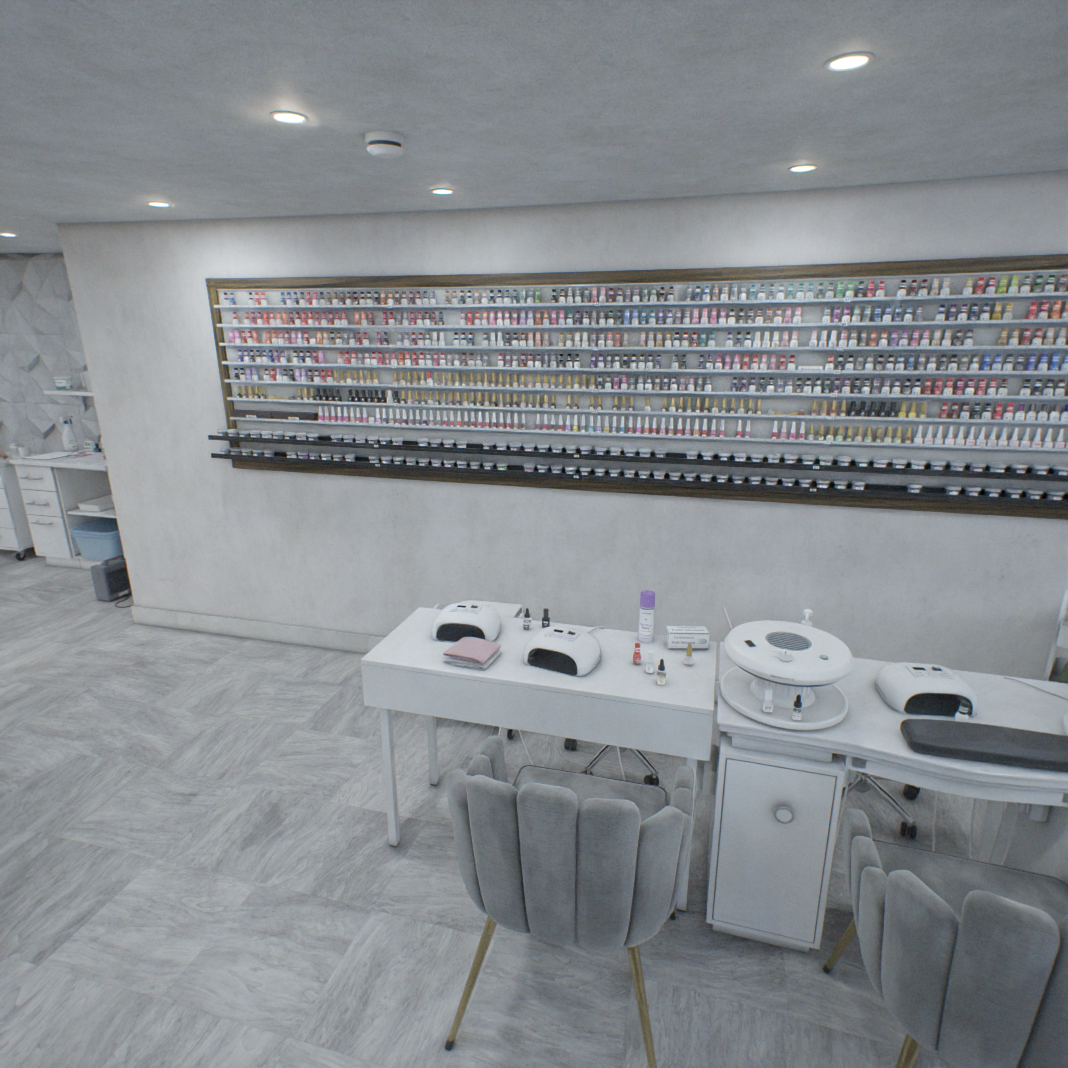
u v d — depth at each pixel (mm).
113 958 2039
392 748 2336
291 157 2145
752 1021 1846
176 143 2008
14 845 2483
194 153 2117
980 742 1678
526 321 3090
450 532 3519
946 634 2991
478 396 3225
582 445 3184
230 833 2518
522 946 2056
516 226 2992
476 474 3360
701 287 2850
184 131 1885
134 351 3730
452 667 2144
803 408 2877
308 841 2474
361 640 3856
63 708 3353
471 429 3261
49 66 1446
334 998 1907
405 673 2165
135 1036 1821
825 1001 1902
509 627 2430
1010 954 1178
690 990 1926
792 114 1727
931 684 1877
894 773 1764
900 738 1781
